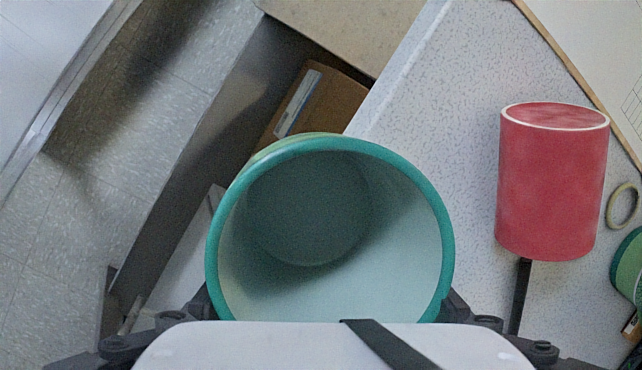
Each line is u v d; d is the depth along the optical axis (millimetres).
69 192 1171
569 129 313
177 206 1122
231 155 1120
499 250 429
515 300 447
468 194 398
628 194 461
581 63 386
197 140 1086
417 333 134
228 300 186
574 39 376
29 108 353
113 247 1252
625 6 381
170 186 1102
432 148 374
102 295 1138
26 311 1233
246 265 237
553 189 329
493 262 431
